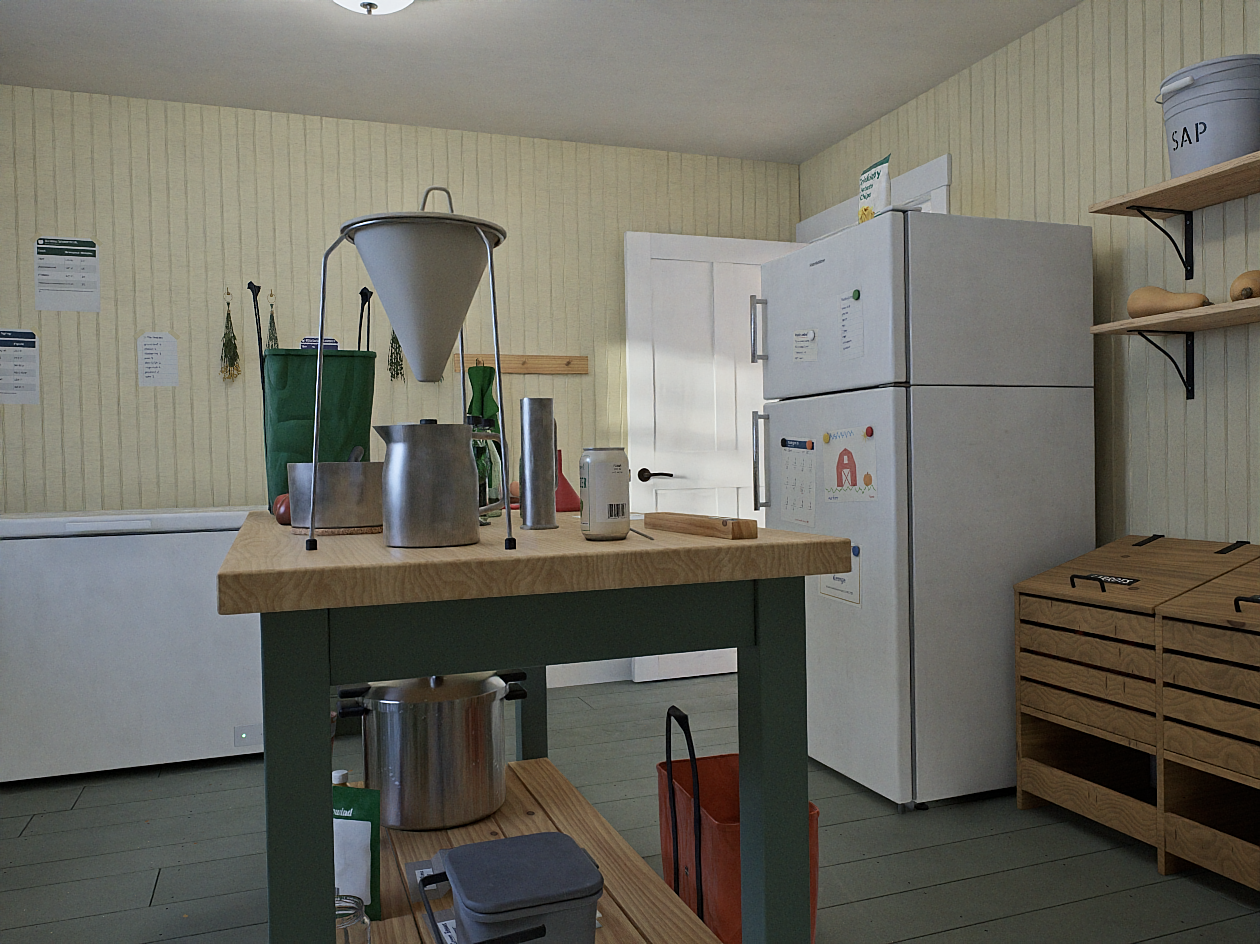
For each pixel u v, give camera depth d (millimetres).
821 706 3067
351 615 1094
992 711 2810
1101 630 2468
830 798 2877
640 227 4504
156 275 3800
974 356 2775
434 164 4171
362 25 3187
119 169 3751
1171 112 2524
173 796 3006
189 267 3841
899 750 2700
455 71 3575
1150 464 2919
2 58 3388
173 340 3822
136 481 3782
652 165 4521
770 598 1268
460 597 1077
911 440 2707
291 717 1063
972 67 3608
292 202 3972
